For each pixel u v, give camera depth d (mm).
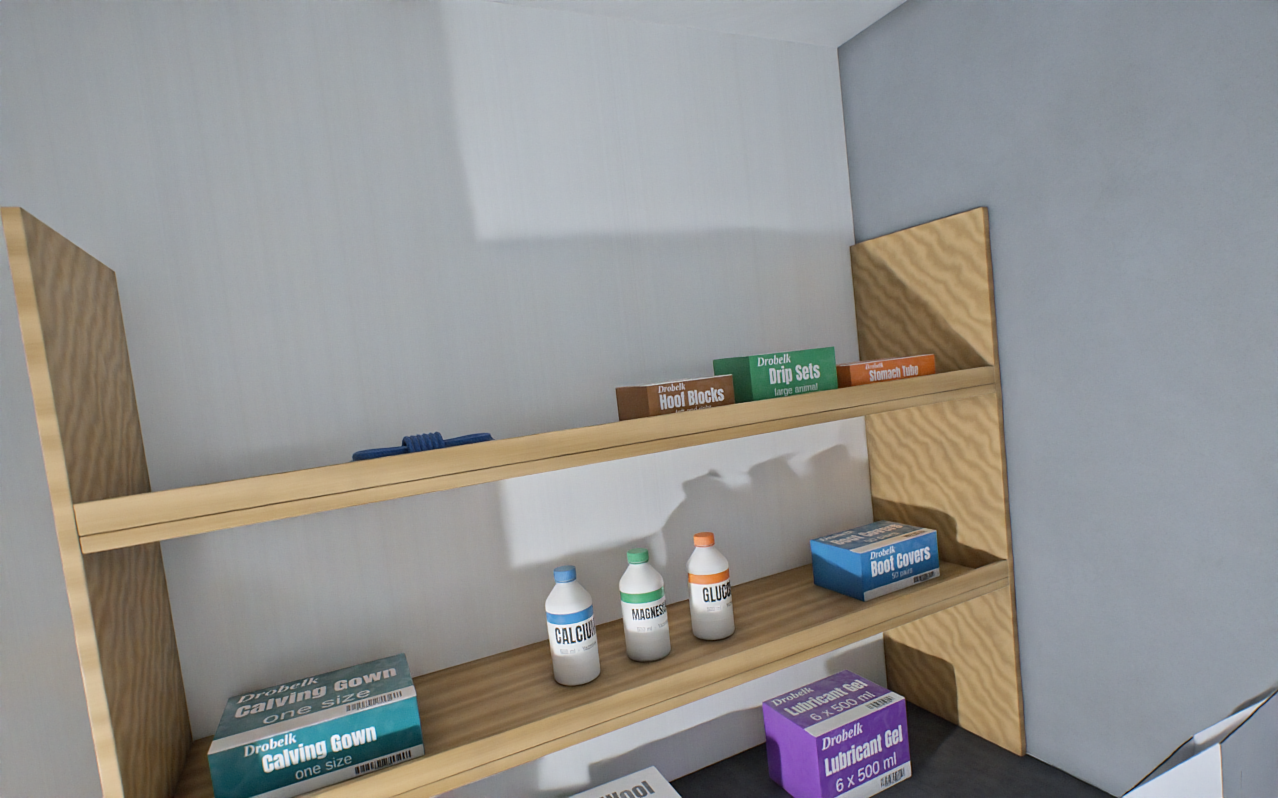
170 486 1065
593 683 1124
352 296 1176
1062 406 1260
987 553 1425
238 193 1098
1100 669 1262
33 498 991
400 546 1219
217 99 1082
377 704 934
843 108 1644
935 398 1283
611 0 1315
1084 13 1138
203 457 1084
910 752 1476
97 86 1015
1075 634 1296
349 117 1168
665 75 1435
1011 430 1360
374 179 1188
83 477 762
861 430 1694
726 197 1508
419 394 1229
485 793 1295
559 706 1058
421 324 1228
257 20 1104
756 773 1465
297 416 1142
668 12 1385
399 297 1210
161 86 1050
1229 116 984
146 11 1039
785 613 1331
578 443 969
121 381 974
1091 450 1224
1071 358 1234
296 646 1148
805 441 1617
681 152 1456
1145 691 1195
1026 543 1363
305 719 913
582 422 1368
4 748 982
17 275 695
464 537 1269
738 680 1098
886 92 1523
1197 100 1016
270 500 800
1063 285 1229
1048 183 1229
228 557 1101
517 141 1299
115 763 739
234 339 1099
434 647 1248
